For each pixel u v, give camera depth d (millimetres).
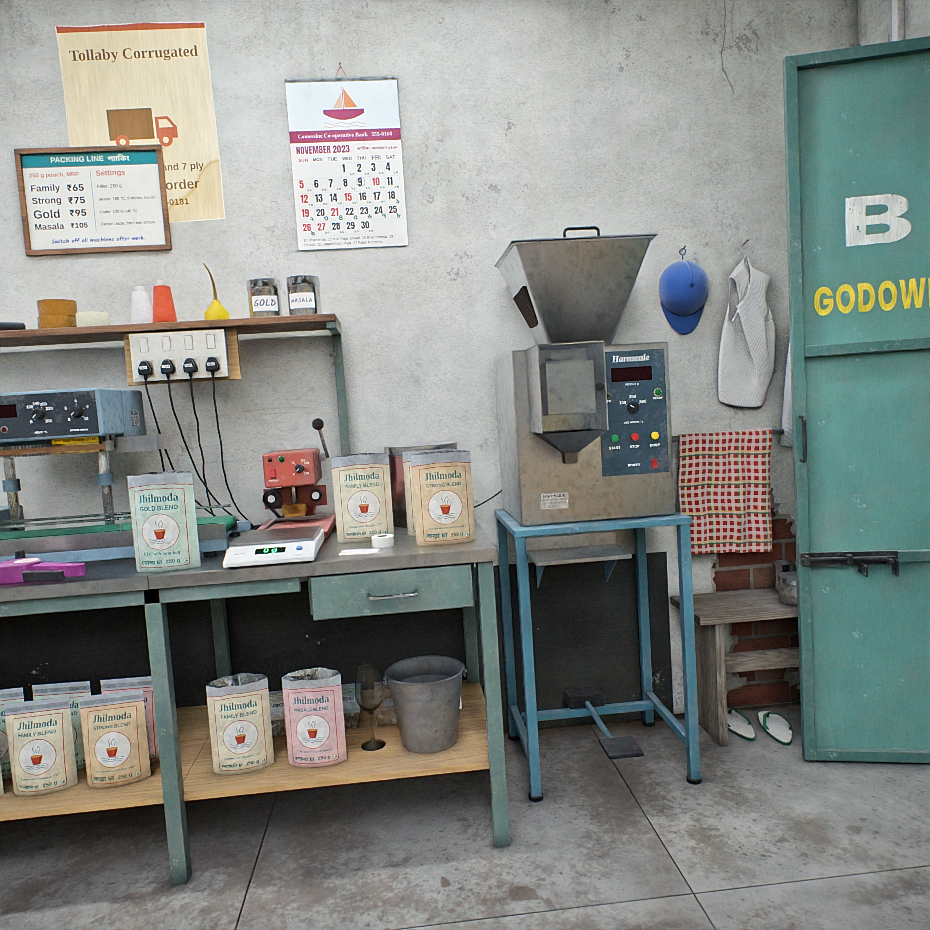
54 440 1989
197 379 2237
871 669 2258
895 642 2240
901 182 2127
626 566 2626
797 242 2163
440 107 2456
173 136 2389
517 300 2343
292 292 2283
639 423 2160
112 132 2372
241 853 2006
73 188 2371
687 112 2528
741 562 2673
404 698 2022
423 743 2038
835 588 2256
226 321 2195
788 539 2686
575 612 2622
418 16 2429
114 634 2489
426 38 2436
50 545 1970
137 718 1995
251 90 2401
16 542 1961
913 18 2296
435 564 1872
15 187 2361
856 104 2129
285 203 2435
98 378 2425
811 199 2171
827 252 2177
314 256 2456
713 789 2173
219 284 2436
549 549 2110
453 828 2058
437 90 2451
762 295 2568
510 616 2536
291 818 2162
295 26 2398
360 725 2251
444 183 2475
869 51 2088
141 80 2368
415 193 2469
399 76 2437
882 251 2151
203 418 2463
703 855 1870
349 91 2421
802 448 2210
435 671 2206
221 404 2465
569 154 2504
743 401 2591
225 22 2379
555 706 2641
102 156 2372
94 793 1941
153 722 2092
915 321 2152
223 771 1993
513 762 2410
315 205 2439
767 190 2572
